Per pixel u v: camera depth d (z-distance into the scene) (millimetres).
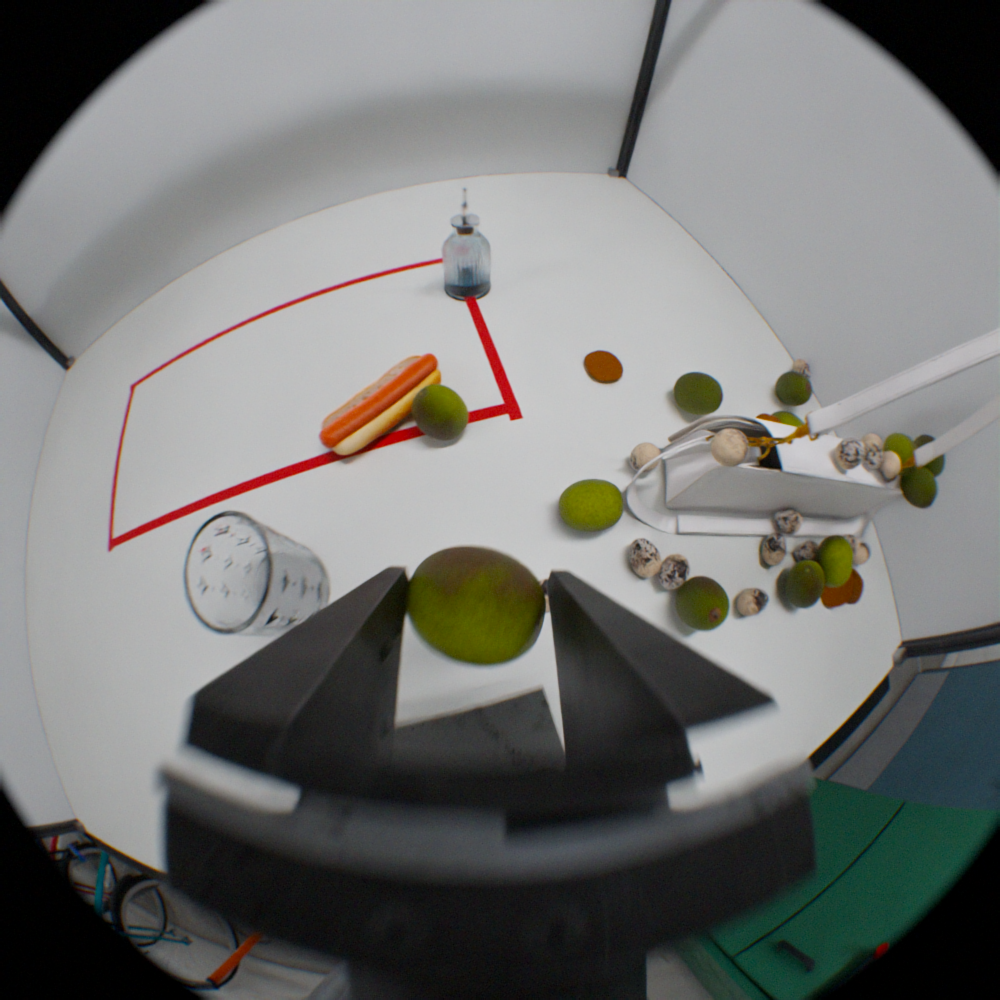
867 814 361
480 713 253
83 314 317
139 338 383
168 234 340
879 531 329
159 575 271
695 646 286
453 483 323
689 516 313
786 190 275
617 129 459
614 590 300
